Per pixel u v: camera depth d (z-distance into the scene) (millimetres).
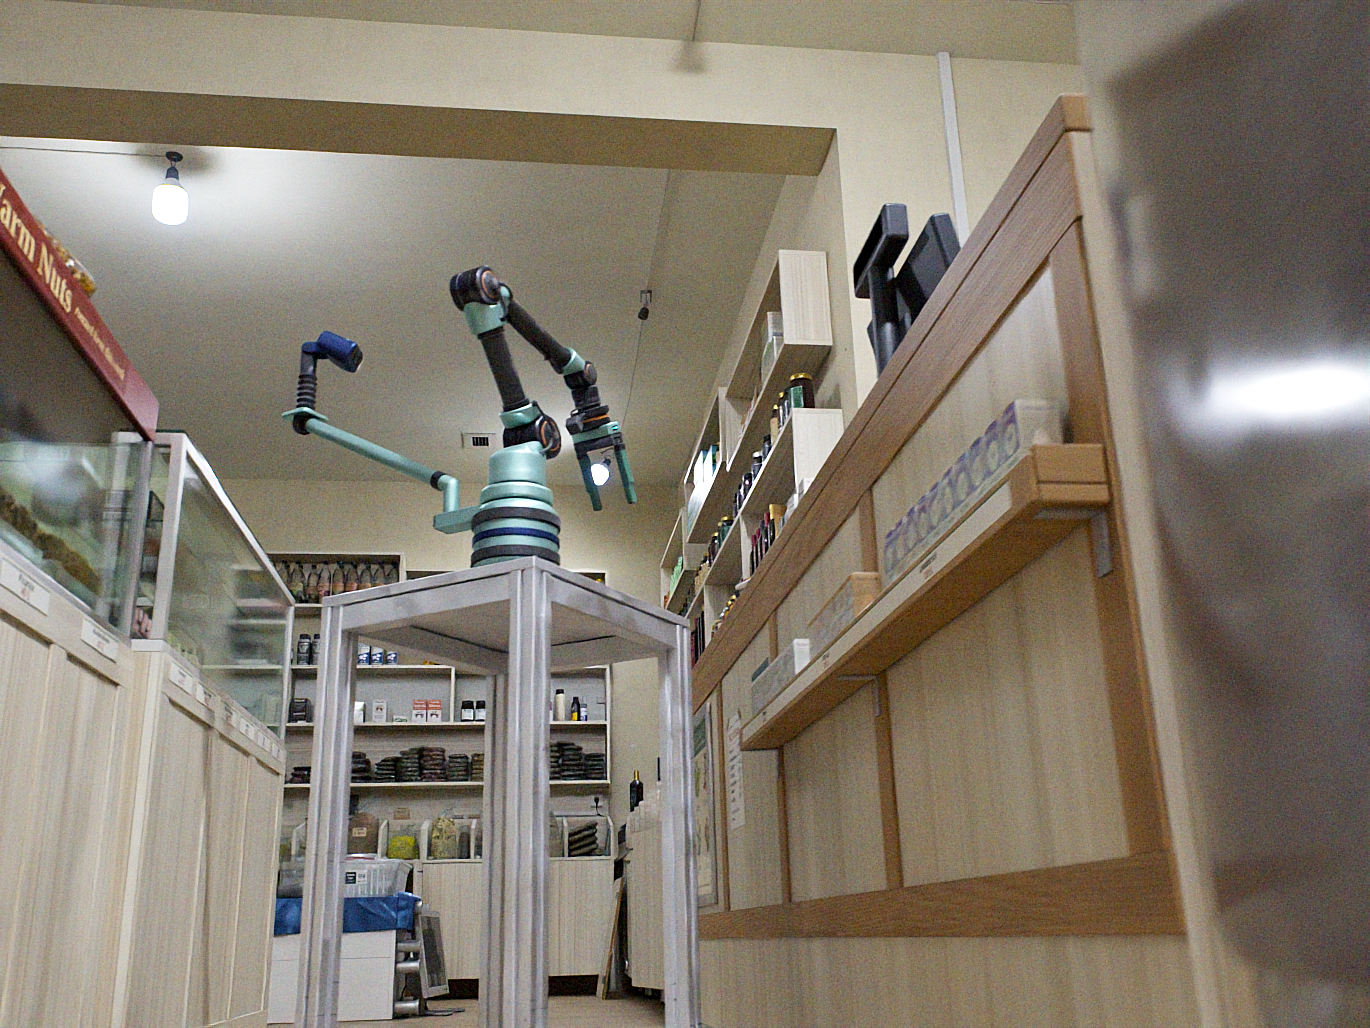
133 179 4908
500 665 2119
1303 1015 316
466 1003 6442
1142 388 385
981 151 4236
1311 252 202
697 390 6953
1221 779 326
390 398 6946
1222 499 283
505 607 1699
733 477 5699
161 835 2175
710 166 4382
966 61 4349
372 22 4099
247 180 4935
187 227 5245
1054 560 969
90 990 1954
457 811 7575
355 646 1815
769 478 4615
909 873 1320
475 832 7287
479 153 4274
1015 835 1038
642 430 7482
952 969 1185
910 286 1953
